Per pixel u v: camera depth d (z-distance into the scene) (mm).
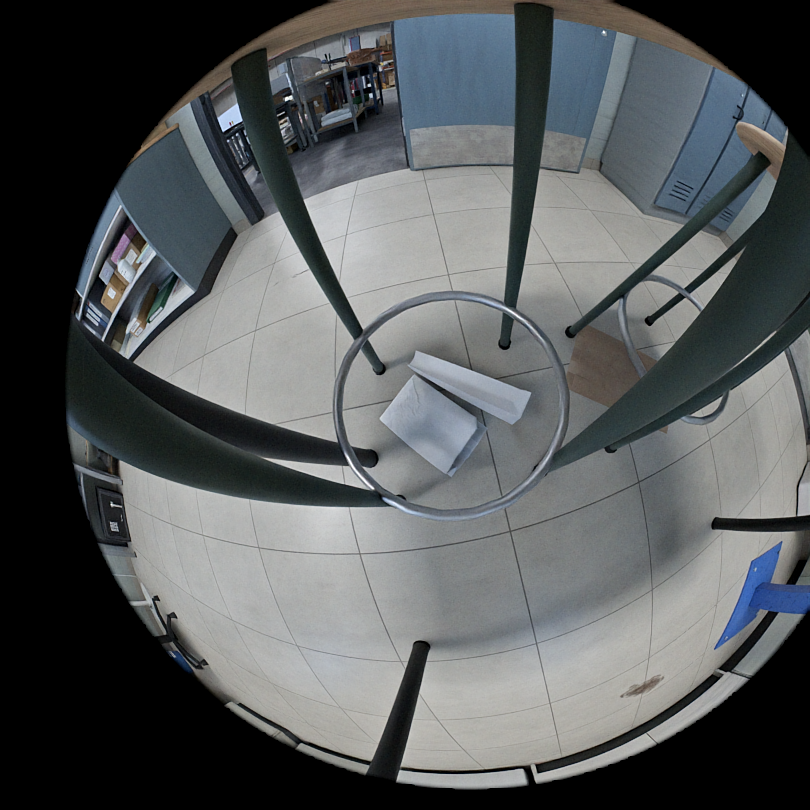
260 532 412
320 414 525
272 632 291
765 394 563
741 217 677
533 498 476
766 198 381
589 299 648
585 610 377
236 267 725
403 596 395
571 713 203
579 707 215
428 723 202
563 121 662
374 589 396
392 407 527
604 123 698
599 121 692
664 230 841
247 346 585
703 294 706
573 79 421
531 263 686
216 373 553
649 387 90
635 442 514
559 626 365
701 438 513
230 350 581
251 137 52
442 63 378
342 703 202
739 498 437
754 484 444
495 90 528
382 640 343
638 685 216
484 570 423
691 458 495
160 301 526
